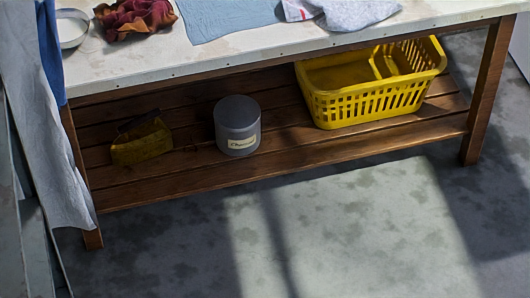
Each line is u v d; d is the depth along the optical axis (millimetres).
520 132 3306
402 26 2517
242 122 2901
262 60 2531
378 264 2939
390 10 2508
